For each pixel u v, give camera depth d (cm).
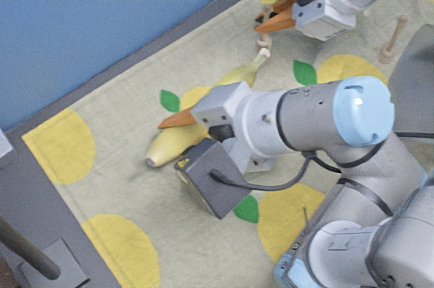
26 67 86.6
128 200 94.3
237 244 92.9
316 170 95.8
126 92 98.5
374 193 74.6
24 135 96.6
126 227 93.3
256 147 79.6
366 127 69.8
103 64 97.9
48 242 92.7
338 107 70.2
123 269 91.8
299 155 96.3
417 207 54.6
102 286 91.2
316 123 72.3
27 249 74.5
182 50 100.3
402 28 101.8
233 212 94.0
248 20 101.7
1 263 169.3
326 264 69.1
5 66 83.6
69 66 92.7
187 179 76.7
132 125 97.1
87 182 94.9
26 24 79.3
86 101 98.0
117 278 91.4
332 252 67.7
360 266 62.4
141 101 98.1
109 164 95.6
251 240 93.1
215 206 77.4
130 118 97.4
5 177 95.0
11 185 94.7
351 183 75.4
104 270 91.8
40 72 89.5
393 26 101.8
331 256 67.8
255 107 78.7
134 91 98.5
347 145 72.4
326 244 69.5
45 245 92.6
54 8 80.1
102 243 92.7
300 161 96.1
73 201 94.1
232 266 92.1
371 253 57.5
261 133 77.8
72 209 93.8
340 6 81.3
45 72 90.2
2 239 67.7
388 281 54.8
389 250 53.5
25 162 95.6
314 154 77.5
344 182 76.0
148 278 91.5
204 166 76.2
